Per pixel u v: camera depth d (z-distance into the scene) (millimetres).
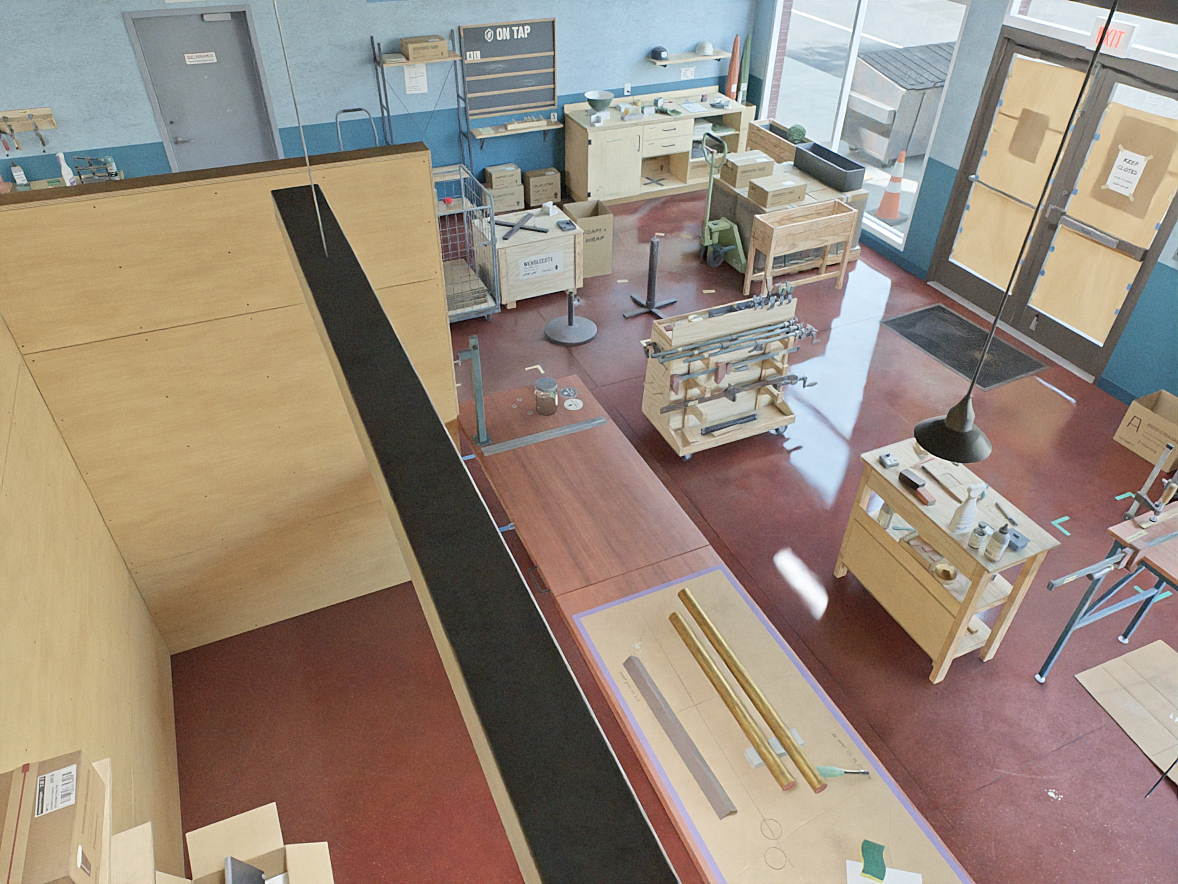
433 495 882
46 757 2395
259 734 4044
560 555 3510
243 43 7477
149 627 4096
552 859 586
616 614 3266
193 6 7003
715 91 9492
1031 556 3824
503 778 633
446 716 4131
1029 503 5424
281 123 7801
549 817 610
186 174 3164
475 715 680
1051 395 6394
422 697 4215
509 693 692
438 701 4198
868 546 4533
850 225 7309
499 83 8419
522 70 8440
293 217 1437
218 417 3714
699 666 3079
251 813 2570
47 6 6615
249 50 7528
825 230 7212
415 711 4152
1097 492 5518
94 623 3206
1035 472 5671
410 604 4690
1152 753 4025
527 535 3602
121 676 3377
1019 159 6724
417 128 8349
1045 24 6164
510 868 3560
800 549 5068
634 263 8075
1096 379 6497
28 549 2708
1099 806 3818
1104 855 3645
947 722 4144
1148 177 5841
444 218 8848
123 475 3686
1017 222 6885
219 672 4320
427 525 847
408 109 8207
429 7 7758
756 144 9132
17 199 2952
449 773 3895
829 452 5812
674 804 2663
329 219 1433
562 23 8351
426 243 3647
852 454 5798
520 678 703
